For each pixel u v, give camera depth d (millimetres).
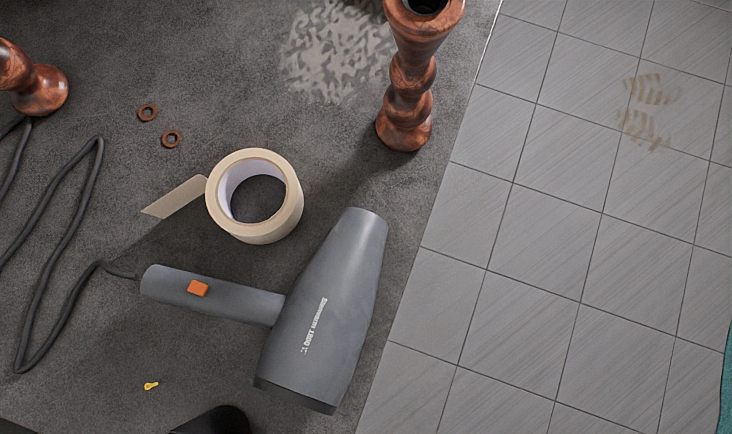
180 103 499
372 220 420
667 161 1457
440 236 1387
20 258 456
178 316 445
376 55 517
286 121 496
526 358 1306
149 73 507
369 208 474
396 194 478
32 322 442
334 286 379
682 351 1317
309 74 510
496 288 1352
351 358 375
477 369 1297
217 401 427
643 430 1265
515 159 1450
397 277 458
